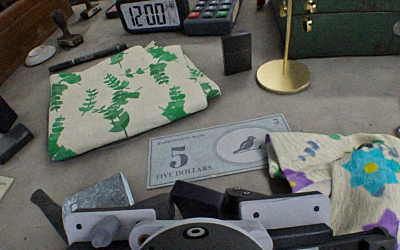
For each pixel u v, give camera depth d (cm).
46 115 34.4
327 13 28.8
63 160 27.8
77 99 32.2
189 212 17.8
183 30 45.7
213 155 24.9
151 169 24.9
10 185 26.3
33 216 23.2
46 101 36.9
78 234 10.9
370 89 28.0
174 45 38.7
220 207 15.5
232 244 7.1
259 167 23.1
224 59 32.1
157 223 9.3
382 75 29.4
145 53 37.4
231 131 26.7
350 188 17.7
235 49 31.2
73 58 45.5
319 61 33.1
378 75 29.5
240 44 30.8
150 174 24.5
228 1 43.4
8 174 27.6
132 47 40.9
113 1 66.1
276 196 11.7
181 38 43.6
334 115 26.2
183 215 19.0
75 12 65.9
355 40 30.8
